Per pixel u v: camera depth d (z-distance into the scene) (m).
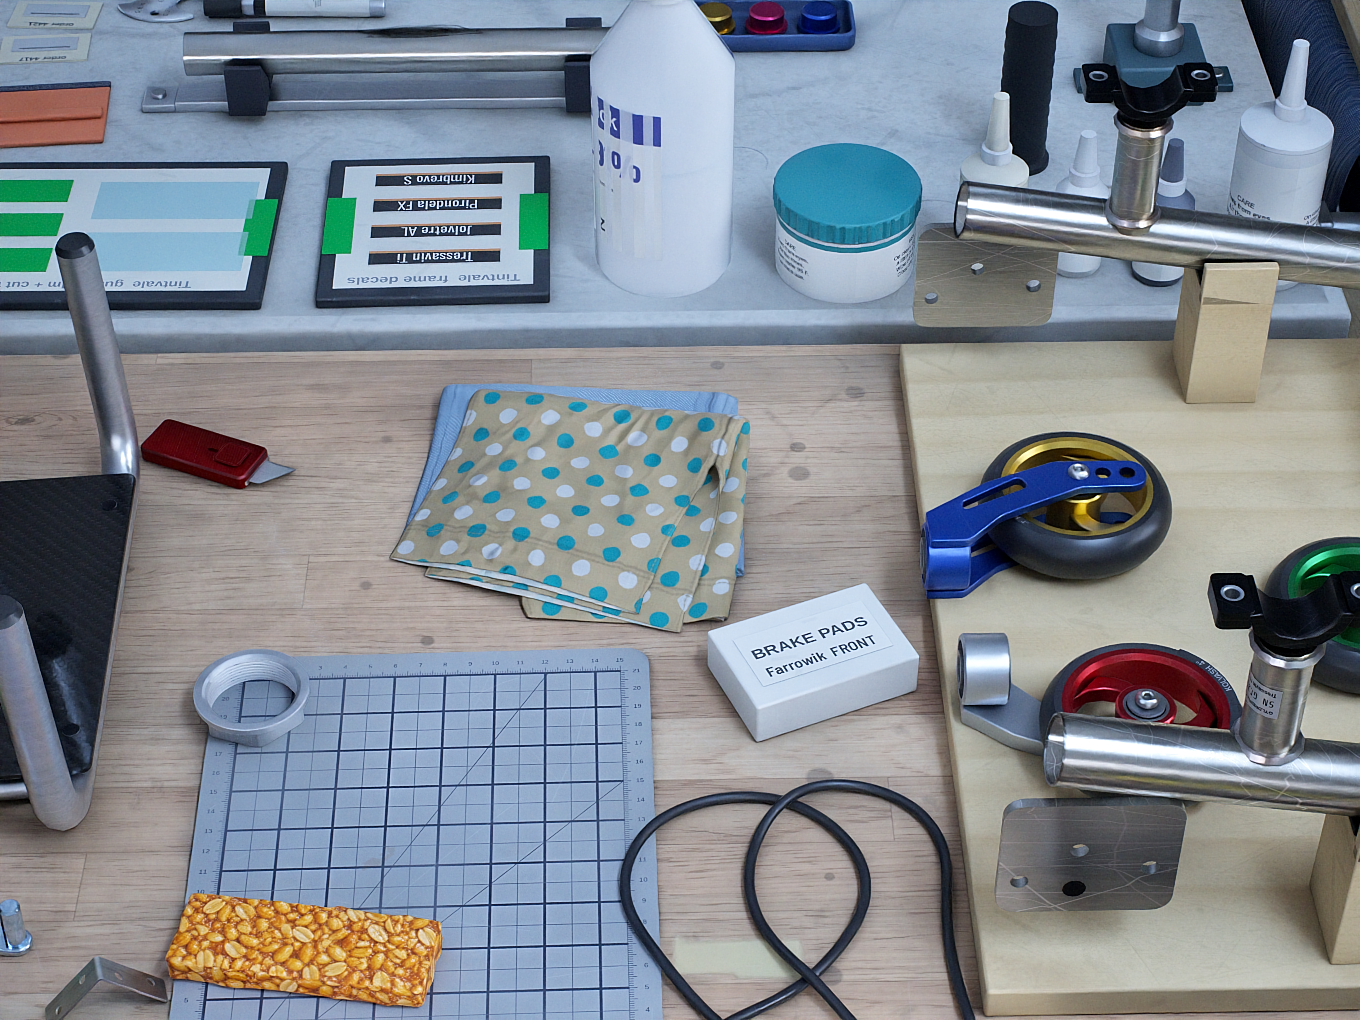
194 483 1.460
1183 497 1.421
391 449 1.482
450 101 1.743
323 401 1.515
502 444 1.457
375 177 1.672
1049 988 1.171
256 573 1.404
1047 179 1.683
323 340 1.573
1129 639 1.338
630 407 1.467
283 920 1.202
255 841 1.257
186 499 1.450
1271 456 1.447
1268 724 1.102
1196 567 1.379
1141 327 1.576
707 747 1.307
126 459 1.437
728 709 1.327
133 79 1.777
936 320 1.483
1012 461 1.394
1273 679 1.085
